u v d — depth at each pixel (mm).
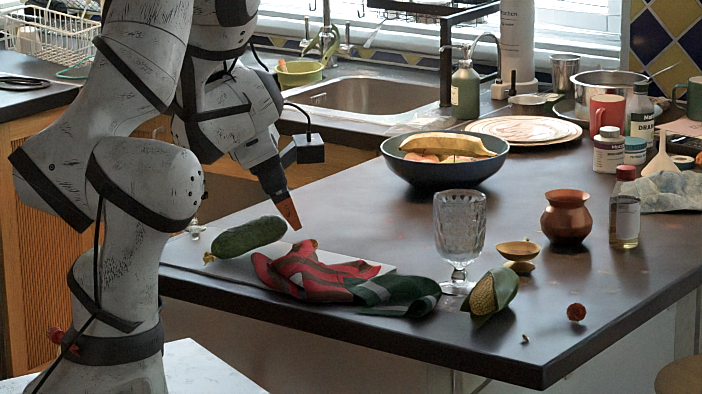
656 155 3238
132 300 2084
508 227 2944
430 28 4234
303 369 2626
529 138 3495
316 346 2598
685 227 2928
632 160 3318
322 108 3820
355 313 2542
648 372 3180
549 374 2344
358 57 4339
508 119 3618
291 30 4438
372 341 2496
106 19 2126
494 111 3771
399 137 3276
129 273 2069
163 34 2097
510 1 3855
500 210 3043
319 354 2598
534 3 3877
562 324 2484
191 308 2740
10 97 3985
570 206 2810
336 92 4128
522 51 3884
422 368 2489
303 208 3074
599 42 4067
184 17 2127
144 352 2108
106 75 2076
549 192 2861
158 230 2033
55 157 2057
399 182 3230
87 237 4216
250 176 3855
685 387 2893
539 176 3255
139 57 2078
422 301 2552
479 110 3709
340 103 4145
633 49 3863
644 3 3819
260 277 2663
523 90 3902
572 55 3862
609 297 2592
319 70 4114
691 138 3434
